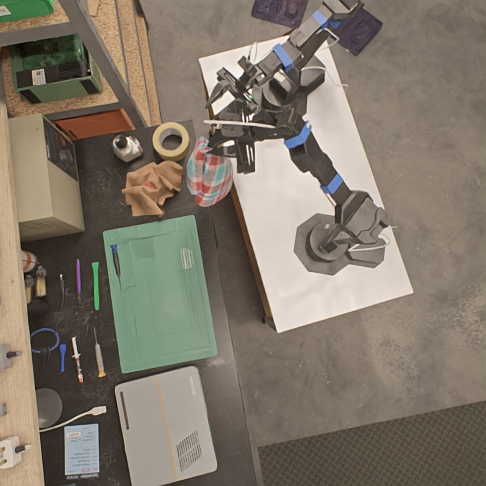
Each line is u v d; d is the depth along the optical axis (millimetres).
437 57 2270
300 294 1383
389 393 1982
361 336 2025
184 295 1315
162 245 1341
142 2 2320
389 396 1979
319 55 1526
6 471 811
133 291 1317
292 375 1994
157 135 1353
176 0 2323
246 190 1441
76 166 1373
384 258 1403
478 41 2287
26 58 1313
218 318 1307
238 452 1242
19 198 1122
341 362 2005
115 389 1217
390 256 1405
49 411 1249
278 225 1421
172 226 1349
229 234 2106
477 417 1964
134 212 1358
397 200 2138
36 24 948
